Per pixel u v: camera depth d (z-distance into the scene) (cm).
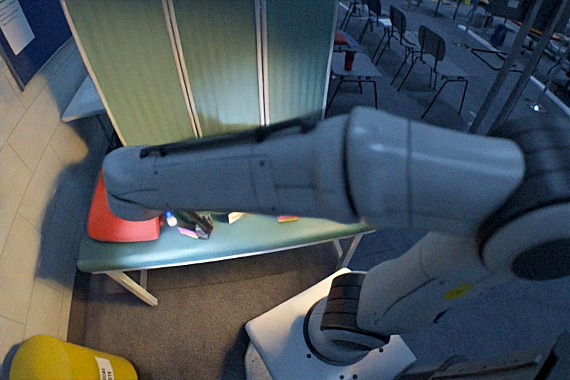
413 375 44.8
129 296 136.0
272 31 100.7
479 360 30.6
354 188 15.9
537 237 12.1
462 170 14.3
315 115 153.9
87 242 88.3
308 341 55.7
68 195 133.0
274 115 134.3
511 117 262.3
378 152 15.2
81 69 153.5
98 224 85.9
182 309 134.4
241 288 144.1
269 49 106.3
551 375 16.6
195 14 96.3
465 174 14.3
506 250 13.8
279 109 133.9
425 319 29.1
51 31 115.2
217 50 107.7
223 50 107.6
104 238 86.5
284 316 59.4
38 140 109.7
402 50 348.4
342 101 256.5
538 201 11.6
